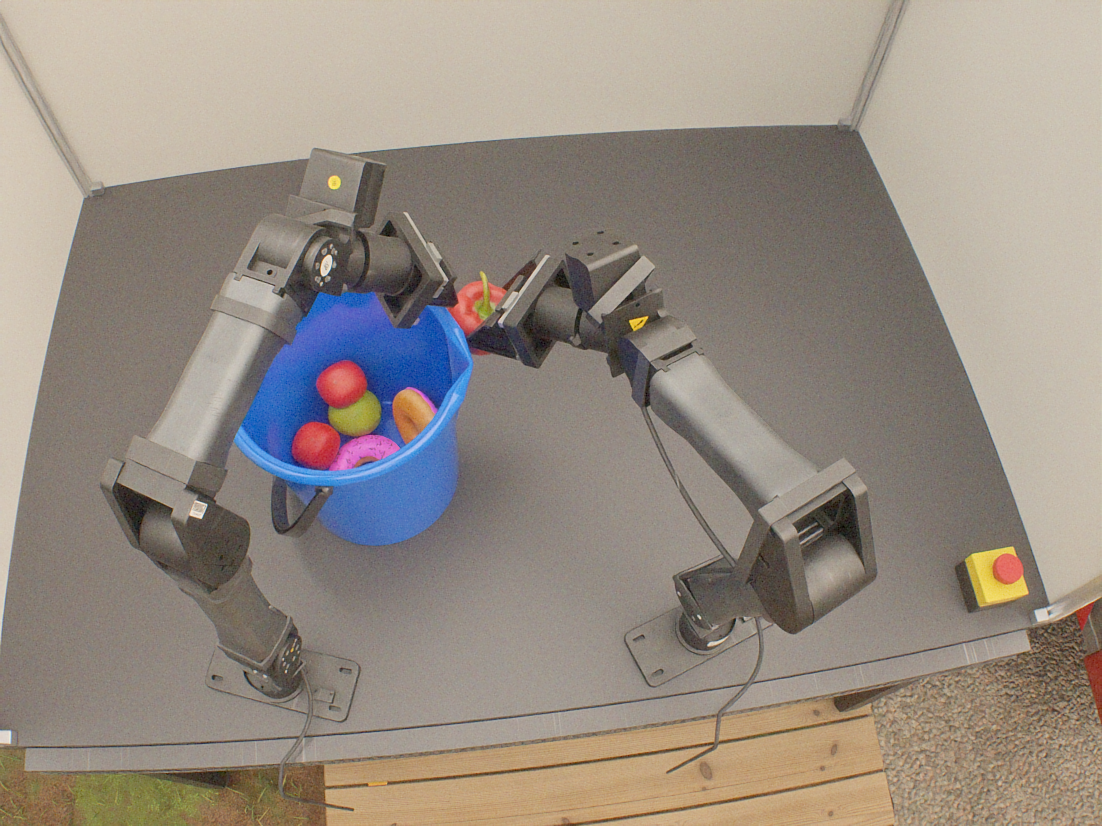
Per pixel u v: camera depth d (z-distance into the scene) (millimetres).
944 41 1126
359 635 998
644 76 1328
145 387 1158
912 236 1326
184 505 578
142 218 1317
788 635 1012
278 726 939
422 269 782
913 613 1027
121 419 1131
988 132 1062
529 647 998
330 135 1348
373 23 1166
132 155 1303
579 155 1401
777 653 1001
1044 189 960
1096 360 904
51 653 964
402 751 935
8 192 1079
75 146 1258
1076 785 1623
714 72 1334
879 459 1135
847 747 1678
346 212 689
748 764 1661
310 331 982
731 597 790
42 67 1106
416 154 1393
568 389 1175
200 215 1320
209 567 629
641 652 988
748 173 1394
